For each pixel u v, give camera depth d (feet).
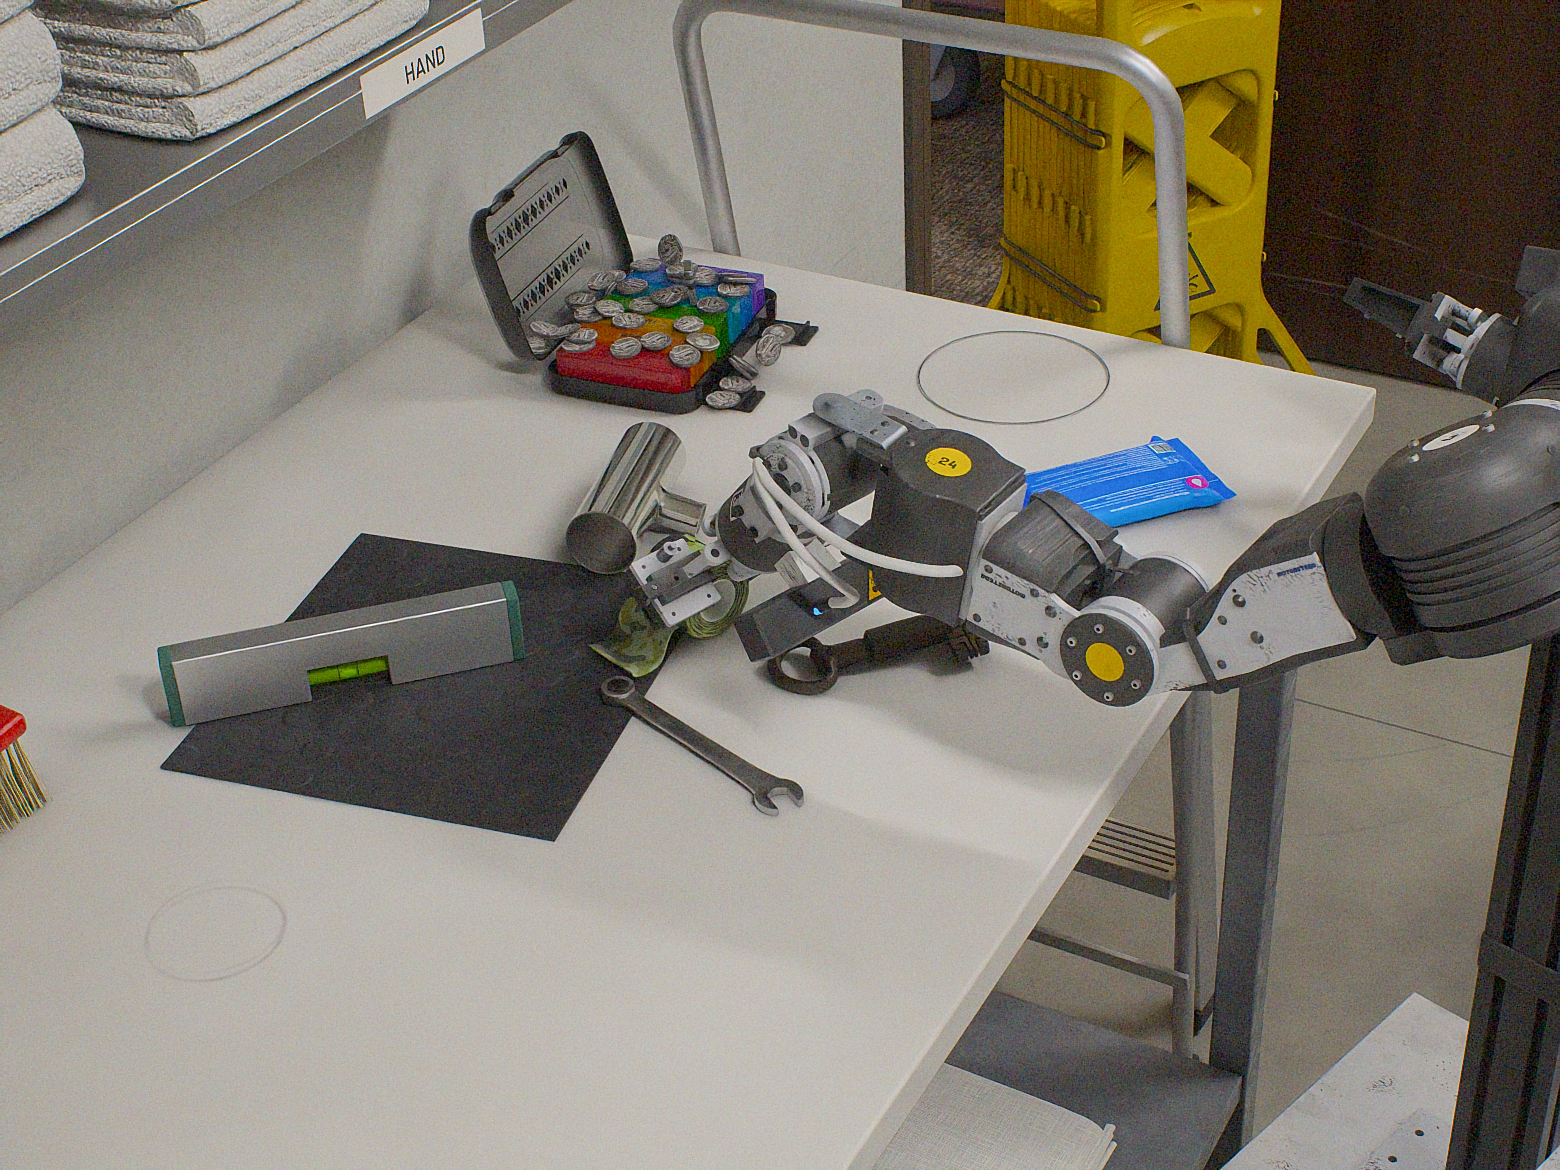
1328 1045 8.186
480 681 5.070
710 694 5.007
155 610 5.366
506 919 4.445
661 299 6.214
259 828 4.701
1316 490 5.653
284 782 4.809
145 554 5.566
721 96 7.854
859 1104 4.016
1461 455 3.690
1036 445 5.800
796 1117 3.997
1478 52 10.928
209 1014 4.268
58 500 5.557
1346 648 3.969
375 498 5.730
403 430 6.000
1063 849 4.548
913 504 4.376
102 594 5.431
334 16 4.013
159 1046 4.205
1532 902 4.652
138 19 3.763
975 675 5.021
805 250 8.671
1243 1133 7.259
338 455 5.910
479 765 4.827
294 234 6.083
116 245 3.649
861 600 4.787
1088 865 7.845
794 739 4.865
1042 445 5.799
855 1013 4.197
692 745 4.826
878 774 4.757
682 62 6.347
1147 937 8.677
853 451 4.546
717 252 6.775
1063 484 5.511
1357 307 5.332
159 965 4.381
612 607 5.282
